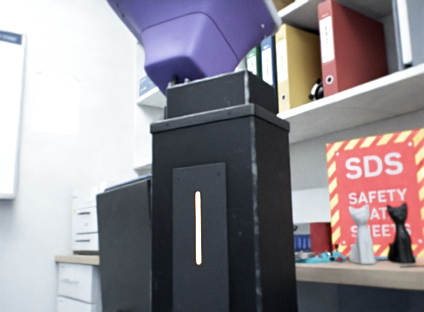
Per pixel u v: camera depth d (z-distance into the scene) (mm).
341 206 1206
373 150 1172
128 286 1186
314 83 1591
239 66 1744
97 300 1747
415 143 1110
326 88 1370
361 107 1394
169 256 597
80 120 2316
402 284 675
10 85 2131
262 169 567
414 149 1110
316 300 1641
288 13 1538
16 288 2016
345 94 1297
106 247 1323
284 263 590
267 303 536
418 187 1093
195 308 562
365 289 1260
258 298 524
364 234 846
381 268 723
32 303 2044
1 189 2034
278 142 620
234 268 545
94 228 1899
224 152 577
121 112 2458
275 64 1606
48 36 2291
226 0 819
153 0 855
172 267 591
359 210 859
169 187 614
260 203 551
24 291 2033
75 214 2123
